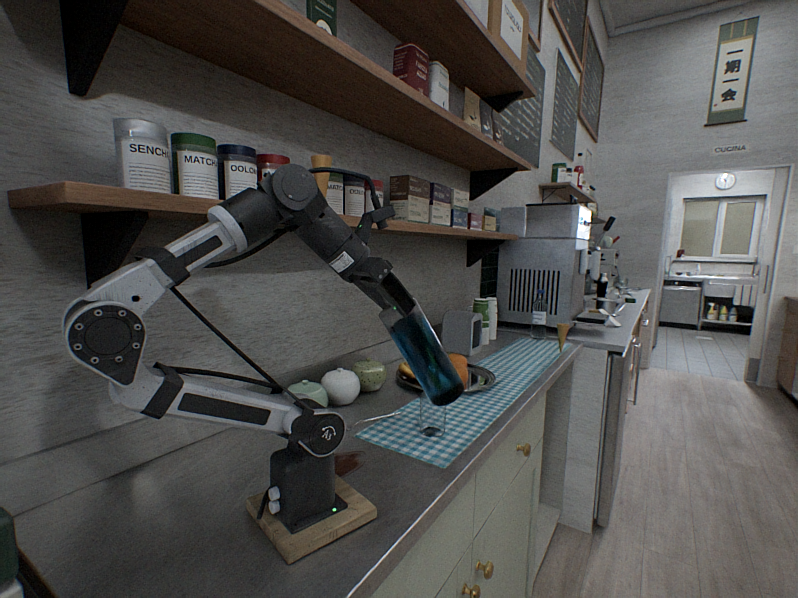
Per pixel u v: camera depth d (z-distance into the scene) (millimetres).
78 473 651
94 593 464
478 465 789
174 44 713
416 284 1513
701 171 4132
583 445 1851
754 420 3210
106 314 372
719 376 4326
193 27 655
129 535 554
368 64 799
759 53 3820
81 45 569
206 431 830
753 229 6878
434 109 1028
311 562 512
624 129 4454
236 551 528
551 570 1663
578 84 3471
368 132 1196
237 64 784
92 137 638
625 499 2147
